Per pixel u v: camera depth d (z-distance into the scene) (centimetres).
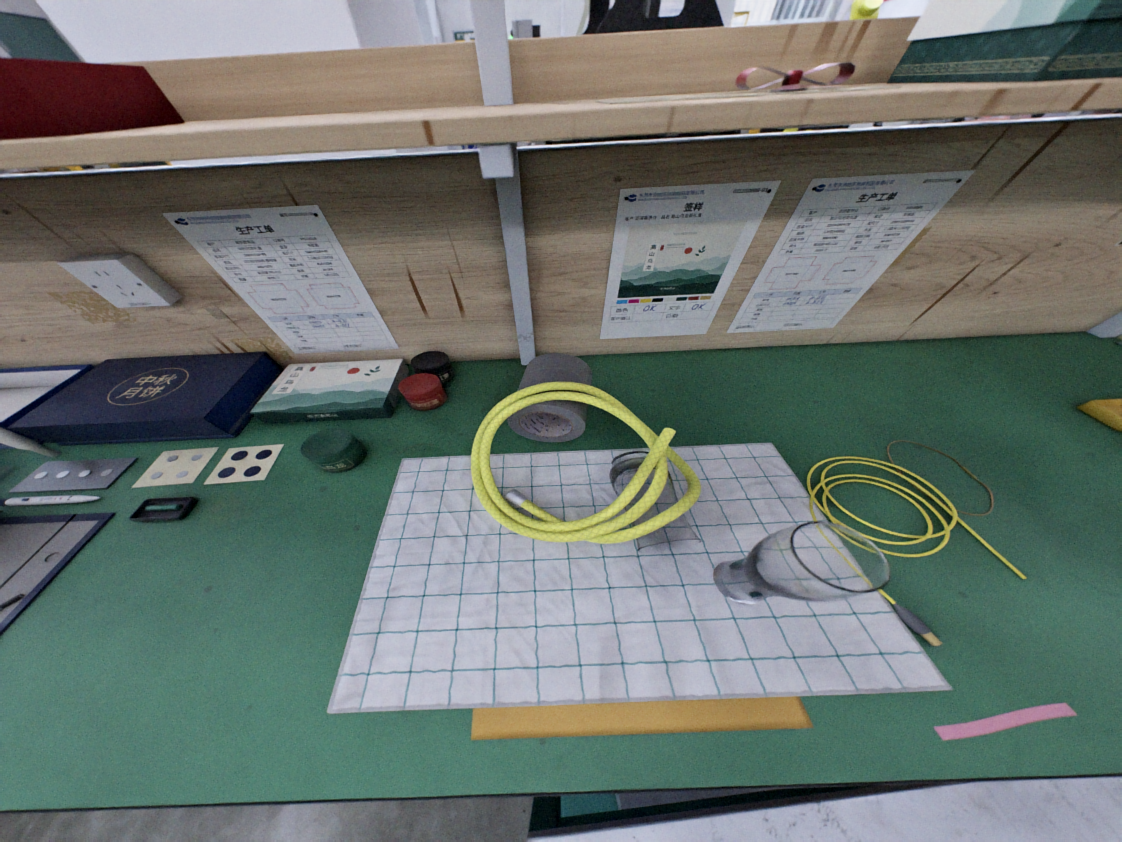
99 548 45.4
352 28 115.9
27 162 25.0
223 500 50.1
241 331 64.2
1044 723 29.8
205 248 50.4
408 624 37.3
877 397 60.1
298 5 111.3
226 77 35.4
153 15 112.0
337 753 30.3
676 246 52.6
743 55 35.2
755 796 33.8
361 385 62.6
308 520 47.1
